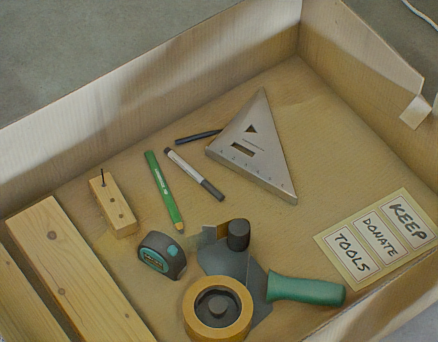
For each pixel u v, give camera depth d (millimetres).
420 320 1625
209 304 1564
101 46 1928
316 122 1831
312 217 1721
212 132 1806
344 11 1703
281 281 1605
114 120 1706
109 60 1910
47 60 1908
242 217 1719
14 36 1939
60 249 1635
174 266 1614
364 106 1803
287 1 1774
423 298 1578
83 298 1588
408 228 1708
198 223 1711
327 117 1838
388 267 1668
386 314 1509
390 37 1952
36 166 1663
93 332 1556
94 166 1769
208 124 1825
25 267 1659
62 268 1616
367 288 1648
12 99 1856
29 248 1635
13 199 1689
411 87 1645
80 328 1560
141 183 1753
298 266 1669
